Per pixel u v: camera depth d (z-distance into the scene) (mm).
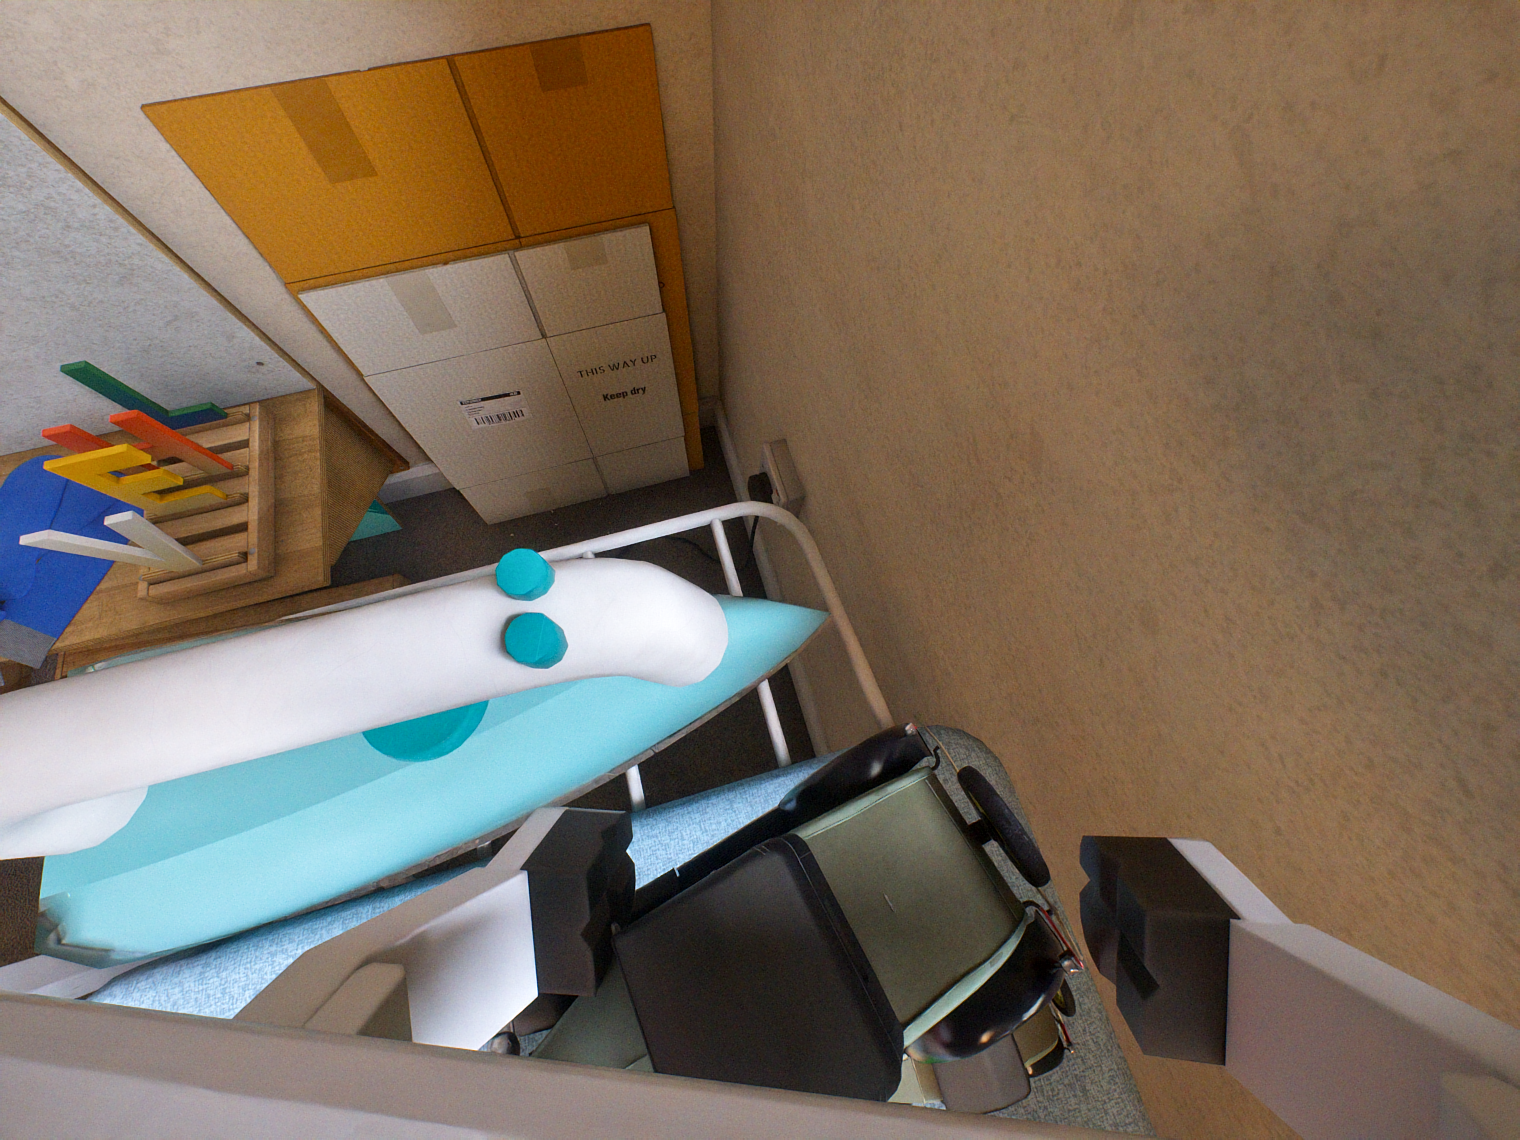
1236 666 191
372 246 682
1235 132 152
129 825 179
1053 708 301
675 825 232
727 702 260
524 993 77
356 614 140
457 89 577
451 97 581
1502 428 118
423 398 883
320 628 137
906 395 376
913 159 301
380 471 1037
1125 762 257
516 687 143
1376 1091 53
